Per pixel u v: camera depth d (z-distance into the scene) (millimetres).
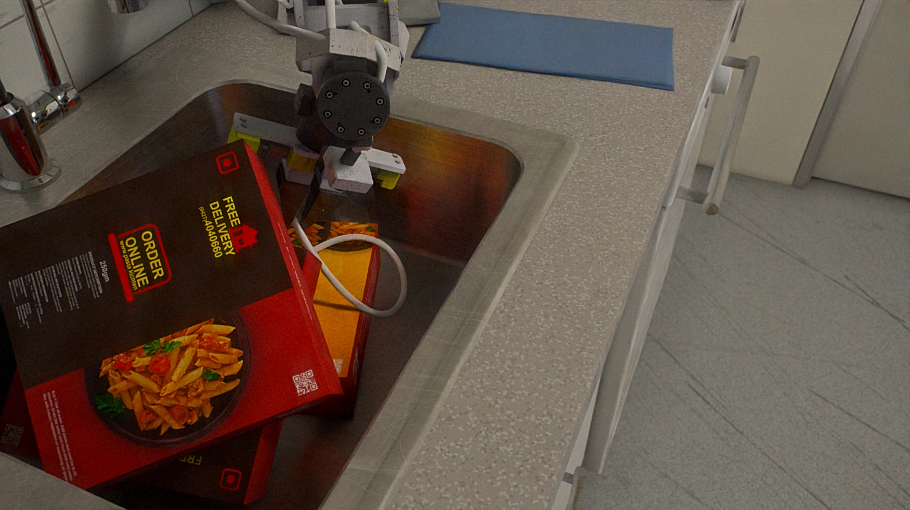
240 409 557
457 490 480
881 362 1716
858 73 1976
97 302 576
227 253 581
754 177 2218
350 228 829
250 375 561
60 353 568
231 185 592
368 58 577
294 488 667
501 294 605
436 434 510
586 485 1487
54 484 479
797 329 1787
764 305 1843
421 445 504
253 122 674
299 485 669
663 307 1836
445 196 828
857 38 1863
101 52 840
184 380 562
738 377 1682
